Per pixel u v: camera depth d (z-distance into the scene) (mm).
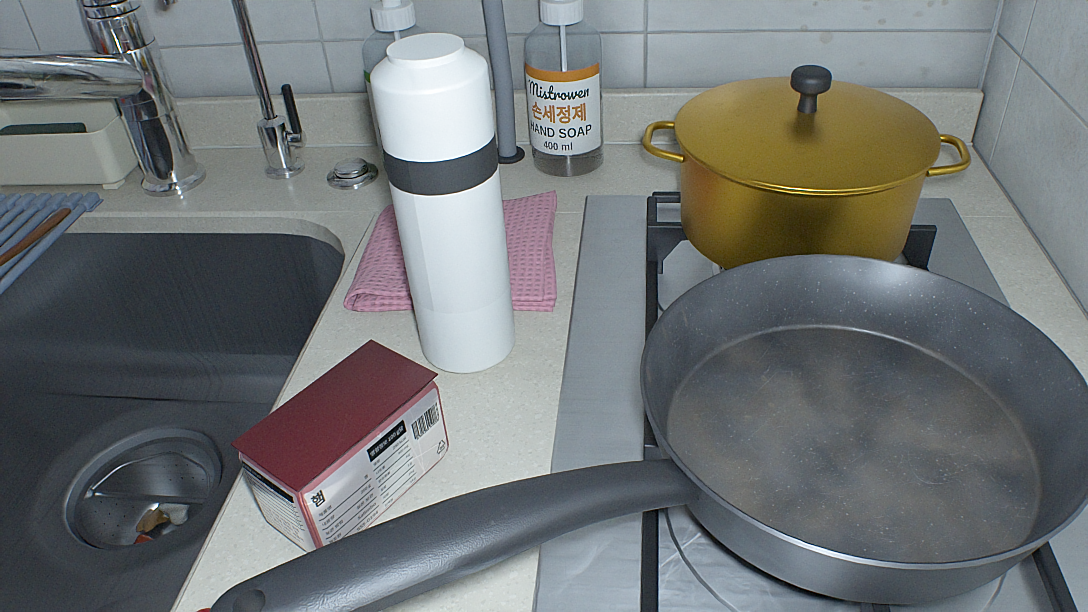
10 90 534
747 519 304
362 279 587
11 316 810
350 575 265
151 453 775
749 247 483
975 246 584
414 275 474
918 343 432
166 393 799
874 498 357
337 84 772
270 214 699
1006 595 363
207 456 761
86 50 777
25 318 809
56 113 794
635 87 742
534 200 663
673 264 587
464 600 389
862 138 466
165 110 701
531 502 291
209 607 393
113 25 644
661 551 396
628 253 603
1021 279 561
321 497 381
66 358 830
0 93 528
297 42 751
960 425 387
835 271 438
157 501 729
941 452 375
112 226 725
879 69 705
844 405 403
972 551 331
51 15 757
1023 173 621
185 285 759
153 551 657
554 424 478
